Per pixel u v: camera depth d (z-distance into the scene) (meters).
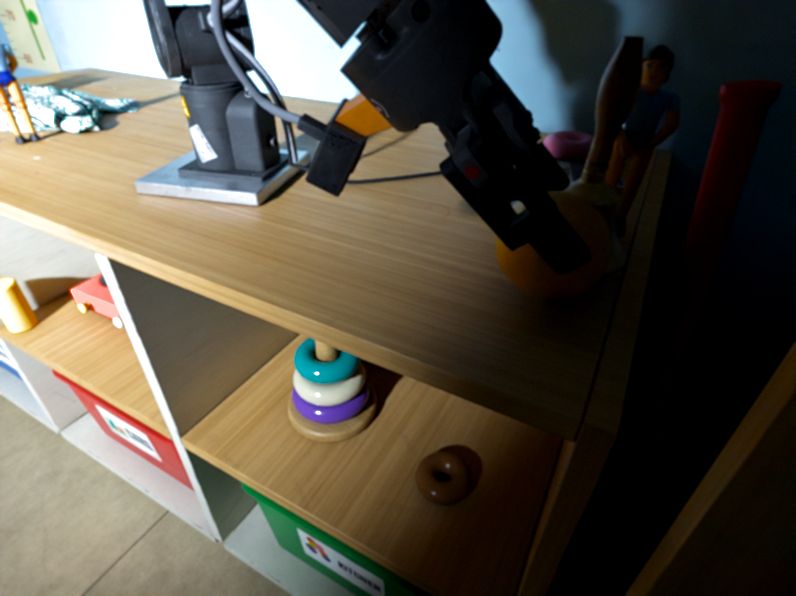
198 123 0.462
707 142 0.602
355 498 0.492
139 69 1.057
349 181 0.504
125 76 1.043
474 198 0.216
